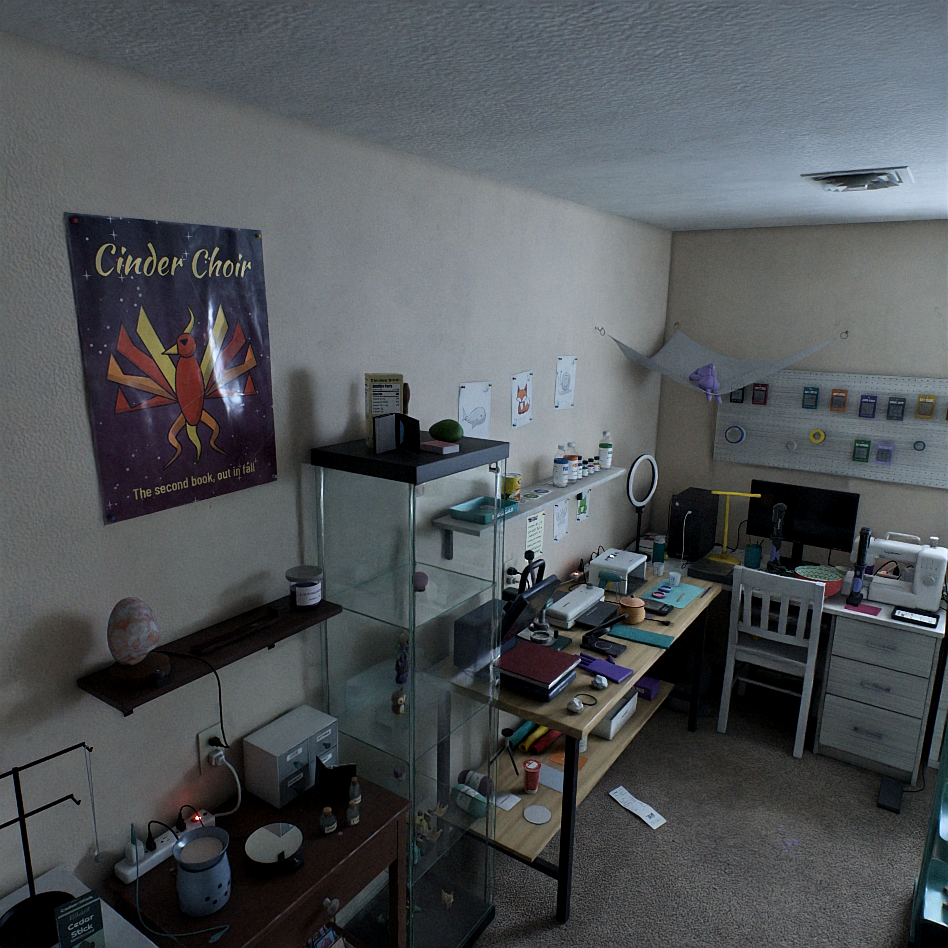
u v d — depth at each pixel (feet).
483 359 8.408
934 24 3.646
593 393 11.065
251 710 6.200
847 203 9.382
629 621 9.582
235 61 4.402
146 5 3.603
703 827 9.434
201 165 5.085
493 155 6.912
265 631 5.631
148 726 5.376
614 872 8.645
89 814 5.080
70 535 4.688
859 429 11.690
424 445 6.270
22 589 4.487
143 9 3.653
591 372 10.898
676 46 4.014
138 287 4.822
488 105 5.236
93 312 4.602
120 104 4.562
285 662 6.454
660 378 13.424
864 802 9.983
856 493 11.443
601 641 9.025
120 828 5.302
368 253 6.589
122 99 4.568
